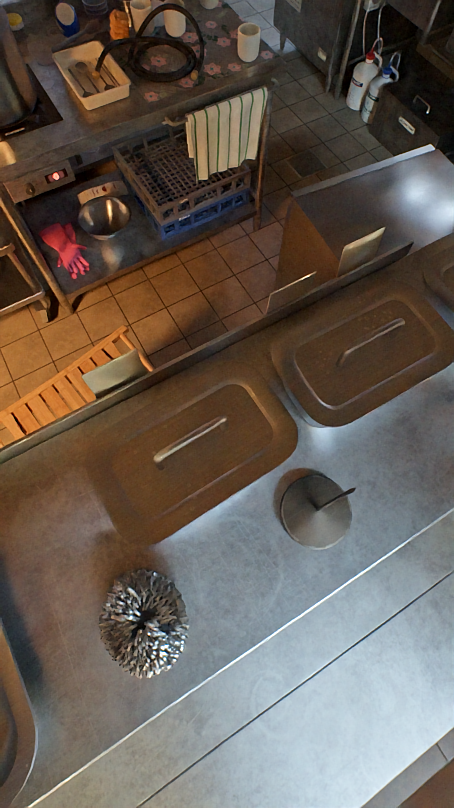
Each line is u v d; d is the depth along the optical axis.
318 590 0.378
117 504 0.341
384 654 0.708
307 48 2.648
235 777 0.643
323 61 2.583
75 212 2.122
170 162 2.107
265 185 2.428
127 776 0.642
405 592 0.746
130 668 0.331
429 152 1.488
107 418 0.439
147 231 2.078
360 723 0.671
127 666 0.325
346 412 0.374
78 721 0.339
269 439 0.368
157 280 2.157
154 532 0.333
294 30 2.674
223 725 0.668
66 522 0.398
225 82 1.459
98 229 2.064
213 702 0.679
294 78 2.820
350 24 2.398
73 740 0.334
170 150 2.143
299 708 0.677
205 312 2.086
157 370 0.437
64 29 1.486
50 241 2.025
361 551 0.391
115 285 2.143
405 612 0.733
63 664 0.354
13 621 0.366
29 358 1.977
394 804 1.365
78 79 1.451
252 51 1.461
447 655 0.708
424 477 0.419
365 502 0.409
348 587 0.748
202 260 2.210
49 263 1.996
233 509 0.405
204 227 2.092
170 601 0.341
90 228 2.040
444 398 0.452
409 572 0.758
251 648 0.360
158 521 0.337
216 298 2.118
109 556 0.387
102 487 0.346
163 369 0.439
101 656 0.356
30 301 1.864
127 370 0.426
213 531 0.397
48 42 1.529
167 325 2.054
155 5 1.563
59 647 0.358
